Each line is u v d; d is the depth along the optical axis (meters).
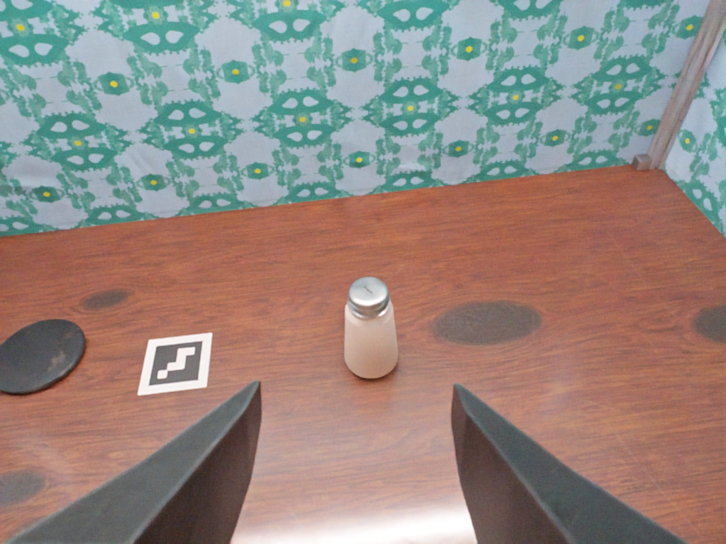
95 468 0.486
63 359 0.563
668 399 0.511
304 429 0.505
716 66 0.643
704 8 0.622
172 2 0.541
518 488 0.084
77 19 0.541
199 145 0.662
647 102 0.705
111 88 0.596
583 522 0.073
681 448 0.477
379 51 0.607
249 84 0.614
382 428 0.502
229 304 0.619
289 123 0.657
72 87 0.590
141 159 0.665
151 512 0.073
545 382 0.530
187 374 0.553
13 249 0.702
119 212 0.719
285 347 0.573
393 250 0.671
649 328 0.571
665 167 0.761
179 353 0.572
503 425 0.101
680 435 0.486
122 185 0.689
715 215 0.675
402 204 0.735
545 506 0.076
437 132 0.695
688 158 0.711
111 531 0.069
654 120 0.728
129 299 0.631
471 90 0.658
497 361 0.549
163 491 0.078
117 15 0.543
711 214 0.682
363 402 0.522
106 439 0.506
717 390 0.516
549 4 0.594
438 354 0.558
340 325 0.591
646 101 0.704
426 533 0.436
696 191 0.704
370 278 0.490
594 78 0.669
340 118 0.661
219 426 0.099
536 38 0.621
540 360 0.548
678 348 0.552
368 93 0.642
